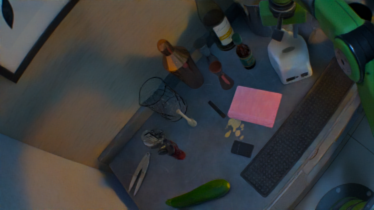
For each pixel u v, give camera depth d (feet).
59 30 1.952
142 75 2.804
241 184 2.363
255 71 2.732
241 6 2.475
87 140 2.801
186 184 2.602
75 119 2.548
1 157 1.792
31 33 1.768
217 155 2.576
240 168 2.425
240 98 2.648
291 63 2.326
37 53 1.928
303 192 4.602
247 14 2.554
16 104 2.022
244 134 2.534
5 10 1.524
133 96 2.888
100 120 2.771
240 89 2.685
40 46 1.850
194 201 2.377
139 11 2.341
